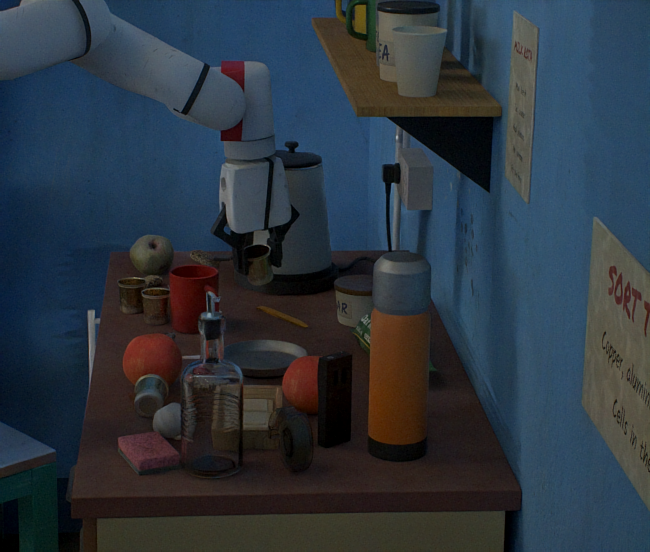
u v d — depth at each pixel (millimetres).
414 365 2132
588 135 1733
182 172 3817
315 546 2091
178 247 3867
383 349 2129
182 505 2059
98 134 3778
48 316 3891
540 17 1967
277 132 3808
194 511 2063
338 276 2935
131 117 3773
